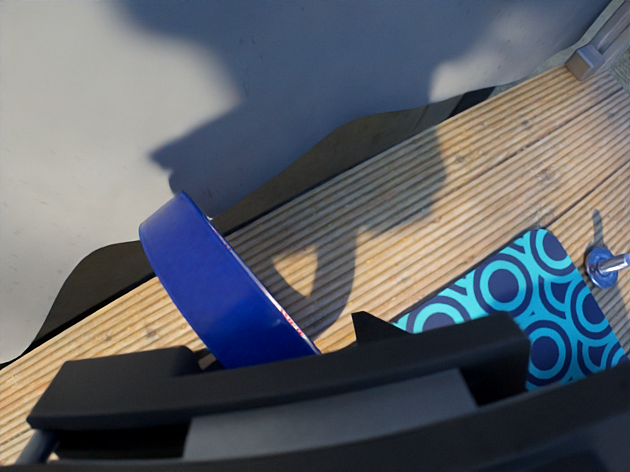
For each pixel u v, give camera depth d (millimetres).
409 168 195
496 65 190
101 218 149
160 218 97
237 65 108
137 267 424
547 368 163
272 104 138
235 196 183
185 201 97
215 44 95
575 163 198
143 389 54
